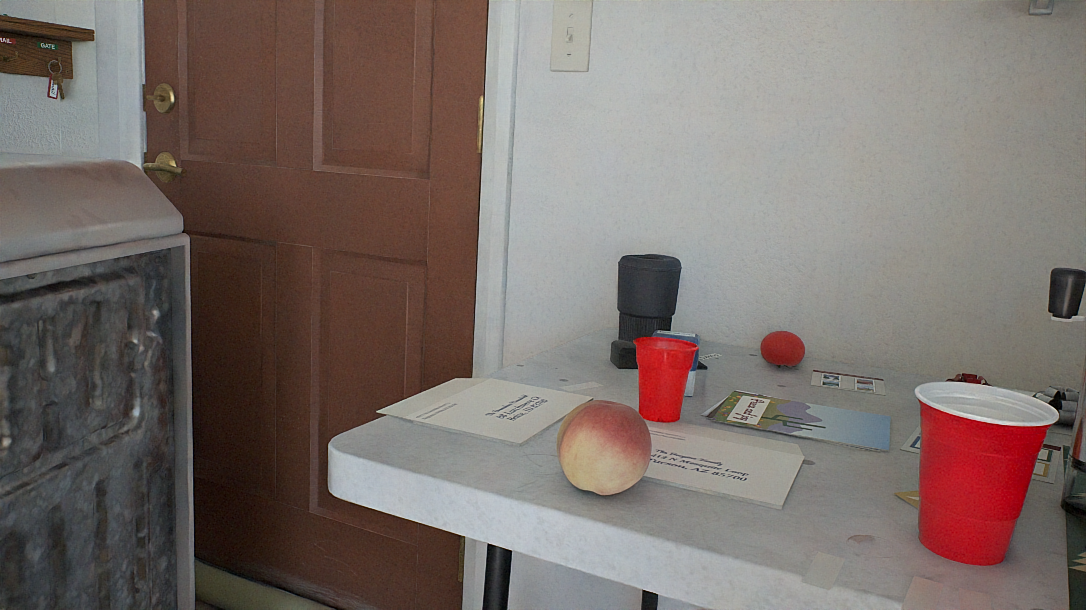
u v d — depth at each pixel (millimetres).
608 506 690
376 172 1613
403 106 1563
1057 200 1111
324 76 1648
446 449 797
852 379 1138
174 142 1841
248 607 1796
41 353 911
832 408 990
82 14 1874
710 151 1311
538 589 1557
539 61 1423
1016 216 1135
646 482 745
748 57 1267
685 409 965
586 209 1418
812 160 1244
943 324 1192
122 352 1036
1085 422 713
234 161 1775
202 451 1930
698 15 1293
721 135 1300
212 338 1869
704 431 885
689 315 1360
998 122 1131
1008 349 1159
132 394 1078
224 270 1825
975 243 1161
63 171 982
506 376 1059
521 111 1450
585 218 1421
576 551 672
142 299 1067
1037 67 1103
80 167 1017
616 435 682
